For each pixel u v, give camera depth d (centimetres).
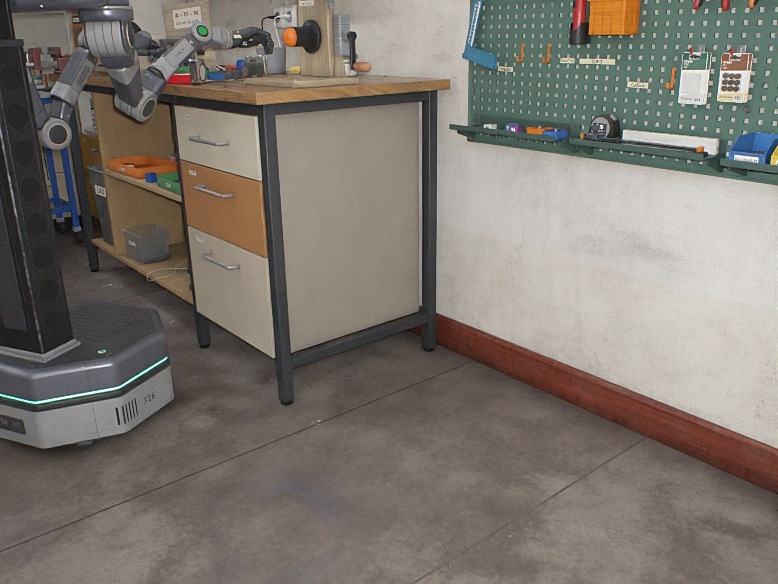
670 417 185.3
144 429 200.6
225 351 249.5
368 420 203.6
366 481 175.8
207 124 207.8
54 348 187.7
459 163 225.8
